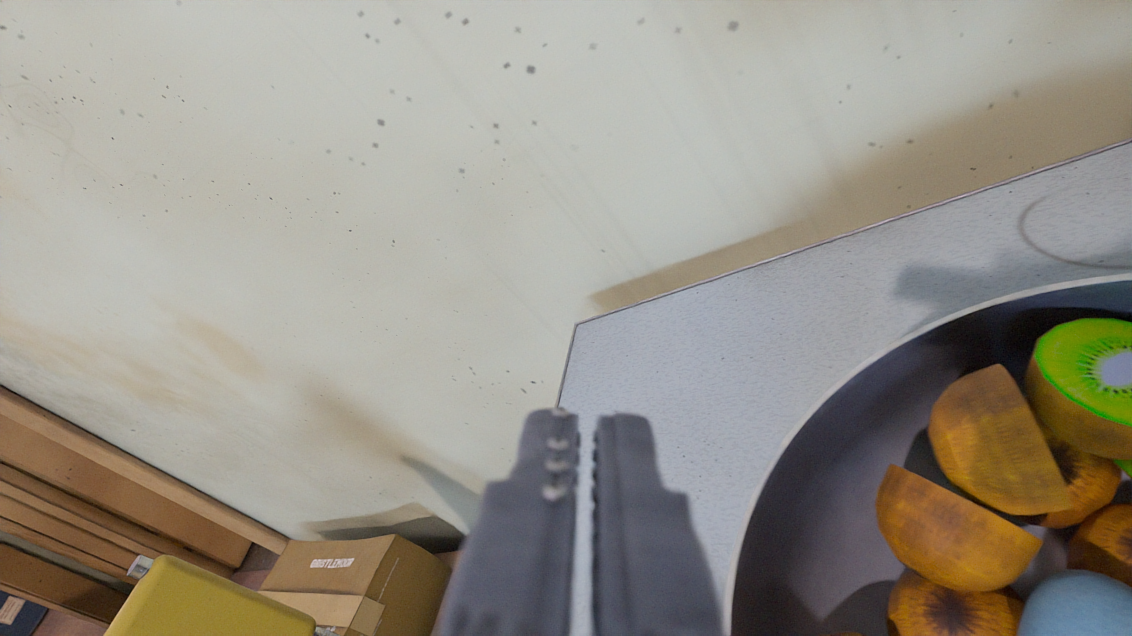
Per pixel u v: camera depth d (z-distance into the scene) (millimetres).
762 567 268
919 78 415
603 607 71
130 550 1981
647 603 71
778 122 457
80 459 1910
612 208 544
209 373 901
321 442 1004
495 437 886
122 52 516
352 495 1148
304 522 1310
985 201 404
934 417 239
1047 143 432
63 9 495
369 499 1147
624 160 506
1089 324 242
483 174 542
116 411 1064
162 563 617
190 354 870
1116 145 373
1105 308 247
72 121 583
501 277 636
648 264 586
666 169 505
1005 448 212
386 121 519
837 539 296
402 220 601
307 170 576
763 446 386
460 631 66
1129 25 369
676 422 440
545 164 523
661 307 531
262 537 1382
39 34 517
